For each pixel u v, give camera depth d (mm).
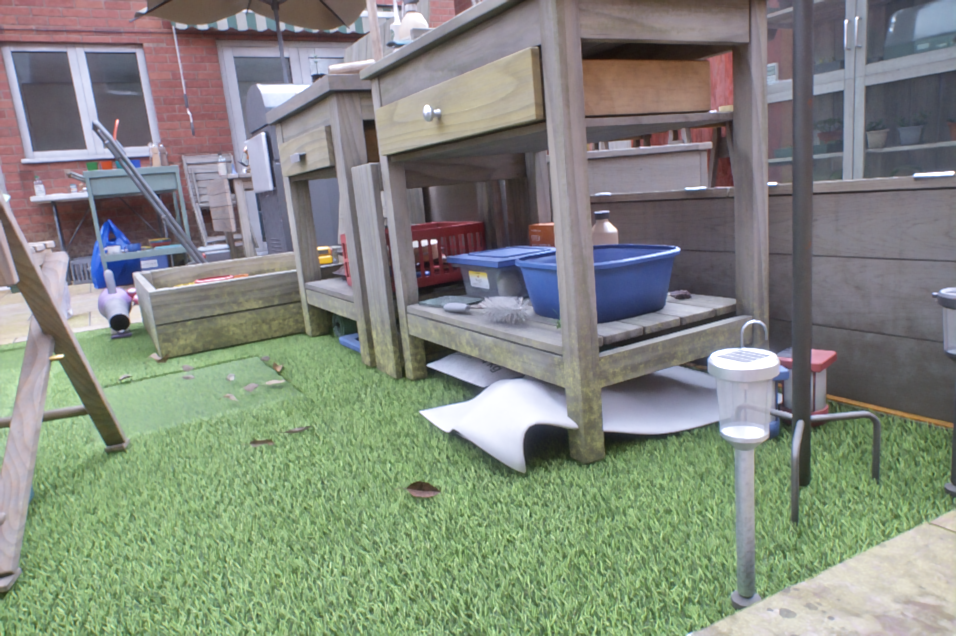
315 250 2361
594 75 1086
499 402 1166
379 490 1110
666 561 827
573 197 1025
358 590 848
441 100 1278
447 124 1275
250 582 890
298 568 896
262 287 2393
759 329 1291
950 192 1073
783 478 1032
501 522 953
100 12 5803
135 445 1459
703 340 1220
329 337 2369
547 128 1034
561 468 1109
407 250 1653
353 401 1587
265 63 8754
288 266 3395
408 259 1657
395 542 927
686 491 1001
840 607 626
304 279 2354
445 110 1271
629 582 793
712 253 1512
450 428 1321
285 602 837
